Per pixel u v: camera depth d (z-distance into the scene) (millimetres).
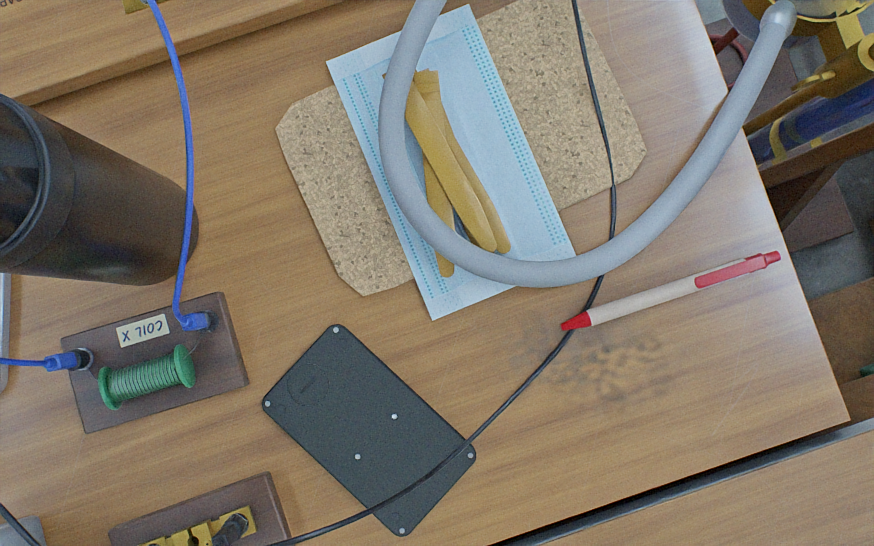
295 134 515
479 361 508
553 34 519
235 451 505
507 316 510
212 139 519
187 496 503
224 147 518
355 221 511
